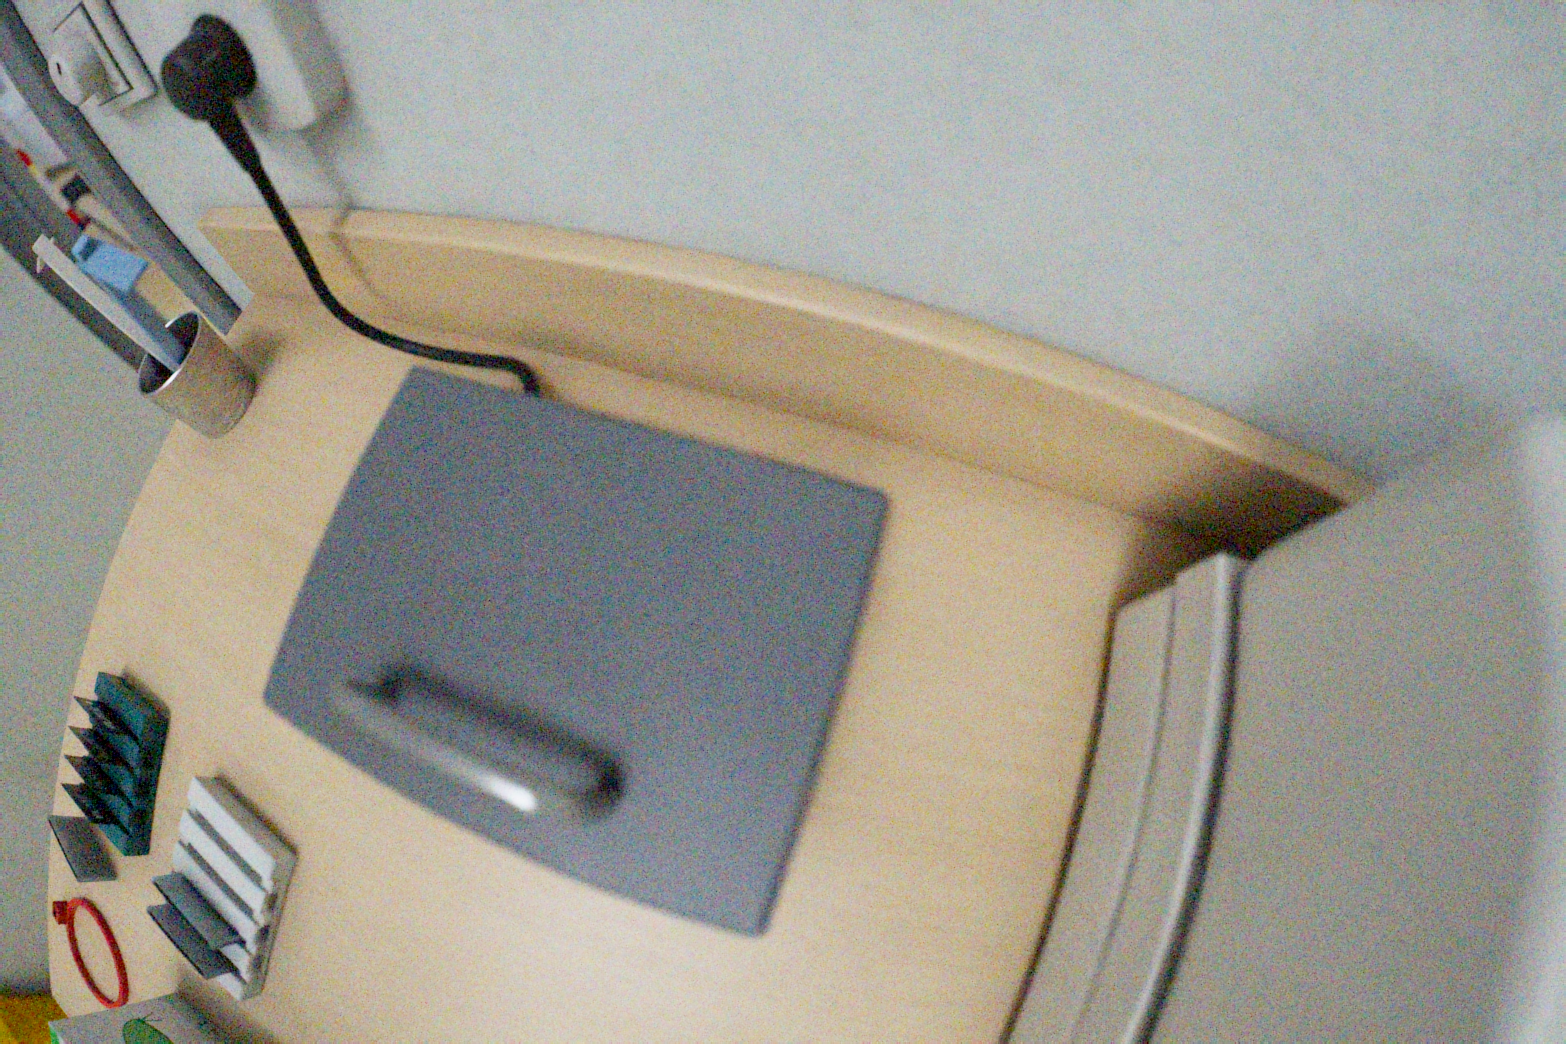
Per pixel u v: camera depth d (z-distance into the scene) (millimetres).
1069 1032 117
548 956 161
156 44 110
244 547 215
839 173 149
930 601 218
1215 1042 67
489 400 177
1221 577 146
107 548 752
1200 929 95
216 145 173
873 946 167
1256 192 103
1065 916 154
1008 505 234
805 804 136
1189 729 137
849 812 188
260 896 142
